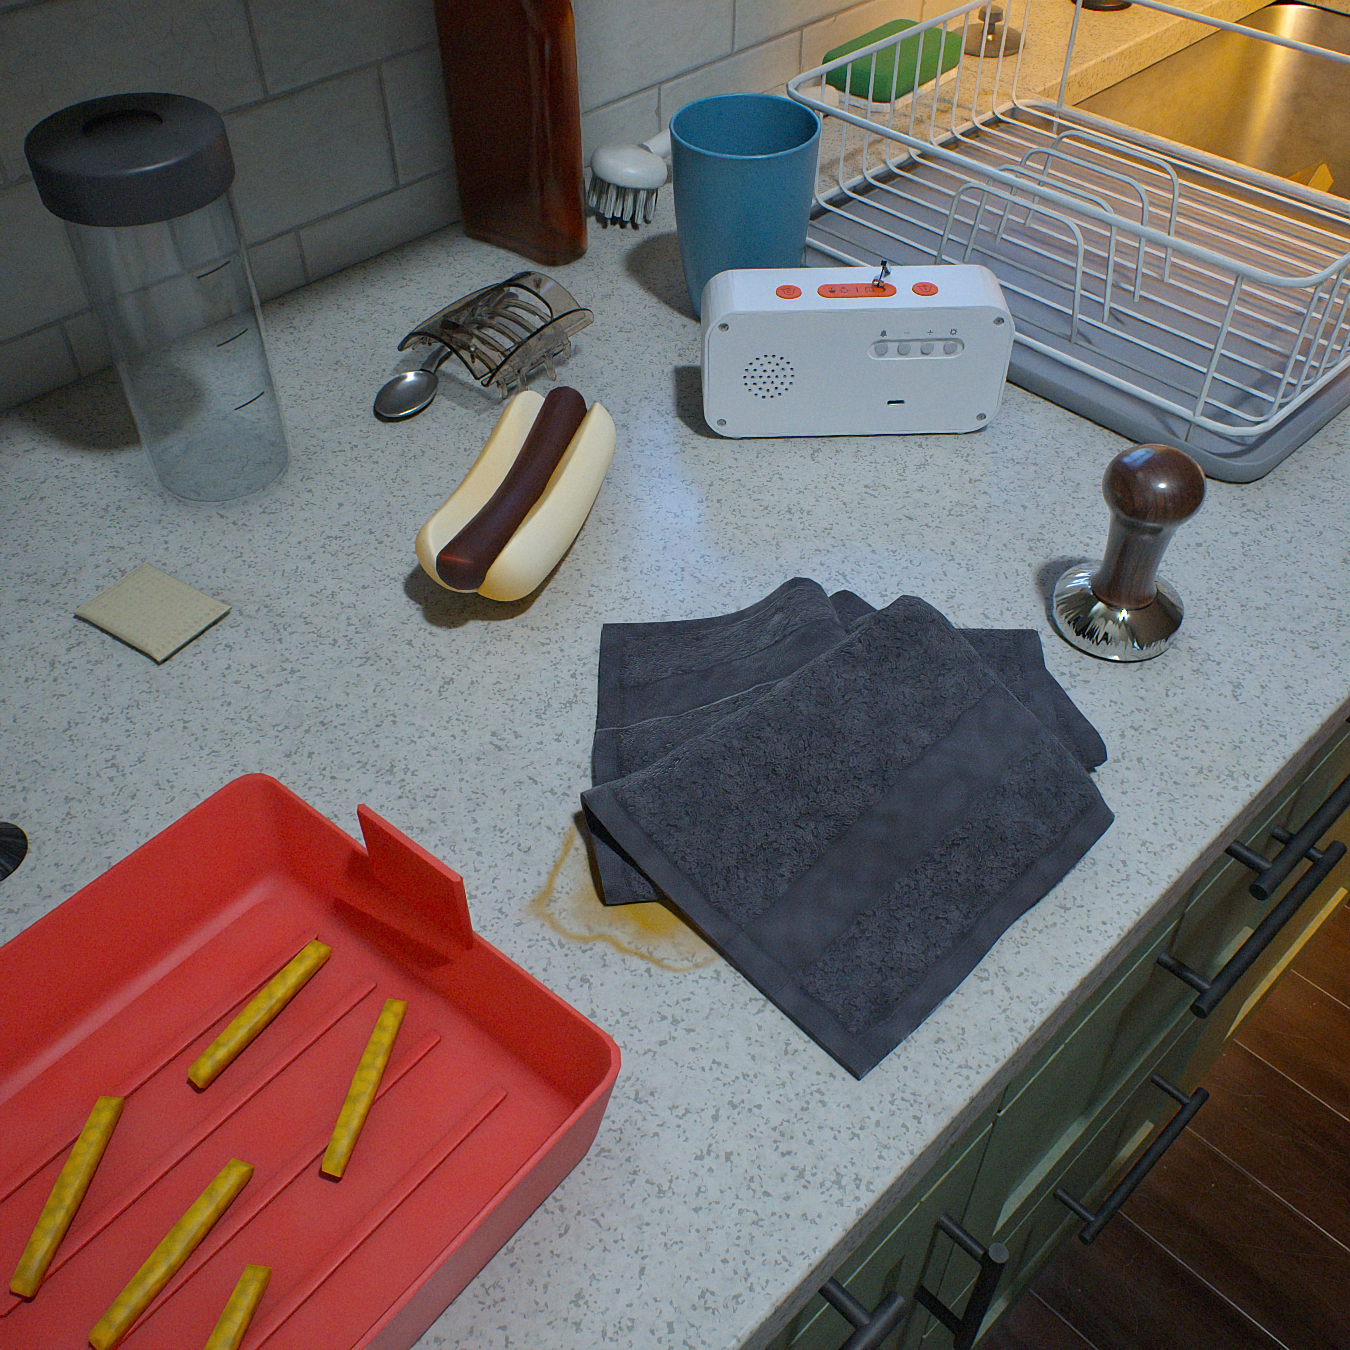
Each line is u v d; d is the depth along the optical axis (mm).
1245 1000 1247
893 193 941
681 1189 444
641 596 650
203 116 598
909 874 505
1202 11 1191
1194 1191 1369
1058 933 513
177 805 561
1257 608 640
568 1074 450
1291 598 645
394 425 752
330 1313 414
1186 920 765
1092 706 596
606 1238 433
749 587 654
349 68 806
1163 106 1229
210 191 591
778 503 700
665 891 515
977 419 735
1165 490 561
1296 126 1333
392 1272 422
